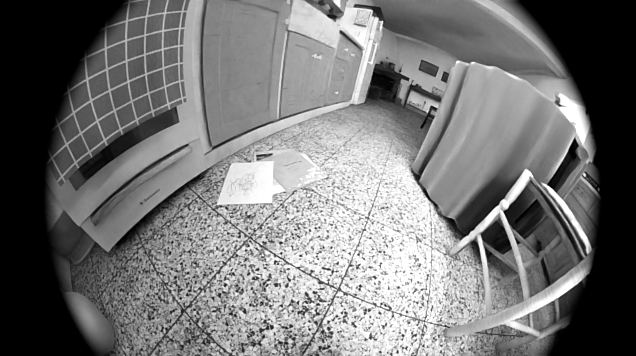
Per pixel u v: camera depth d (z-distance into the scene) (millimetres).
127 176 246
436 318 331
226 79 483
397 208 676
